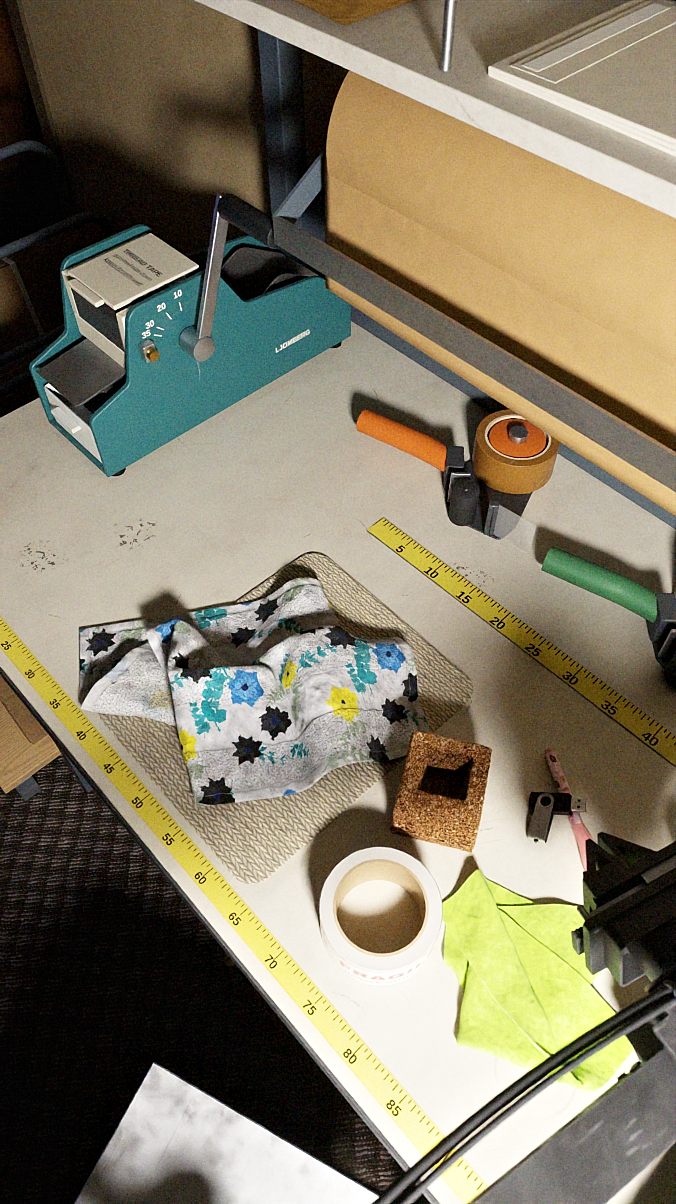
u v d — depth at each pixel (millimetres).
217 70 1298
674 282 601
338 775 832
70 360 1038
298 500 1055
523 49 612
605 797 820
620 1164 387
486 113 564
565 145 534
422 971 727
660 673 904
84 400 999
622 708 877
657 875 576
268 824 802
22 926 1621
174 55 1355
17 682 900
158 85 1434
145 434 1062
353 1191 792
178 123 1453
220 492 1064
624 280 626
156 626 888
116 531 1026
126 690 862
